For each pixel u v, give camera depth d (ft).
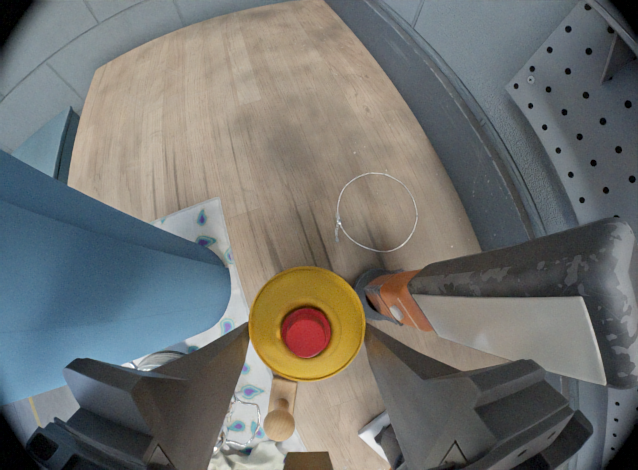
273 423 0.530
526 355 0.181
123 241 0.305
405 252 0.930
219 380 0.241
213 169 0.970
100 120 1.023
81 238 0.213
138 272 0.331
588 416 0.399
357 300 0.380
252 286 0.860
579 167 0.399
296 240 0.915
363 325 0.370
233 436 0.691
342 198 0.971
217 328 0.805
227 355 0.269
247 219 0.924
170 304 0.427
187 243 0.642
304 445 0.706
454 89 0.820
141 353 0.368
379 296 0.620
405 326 0.855
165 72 1.131
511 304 0.179
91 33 0.905
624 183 0.278
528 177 0.651
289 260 0.894
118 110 1.045
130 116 1.033
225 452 0.665
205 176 0.960
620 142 0.260
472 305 0.245
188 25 1.325
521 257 0.186
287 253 0.900
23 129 1.088
